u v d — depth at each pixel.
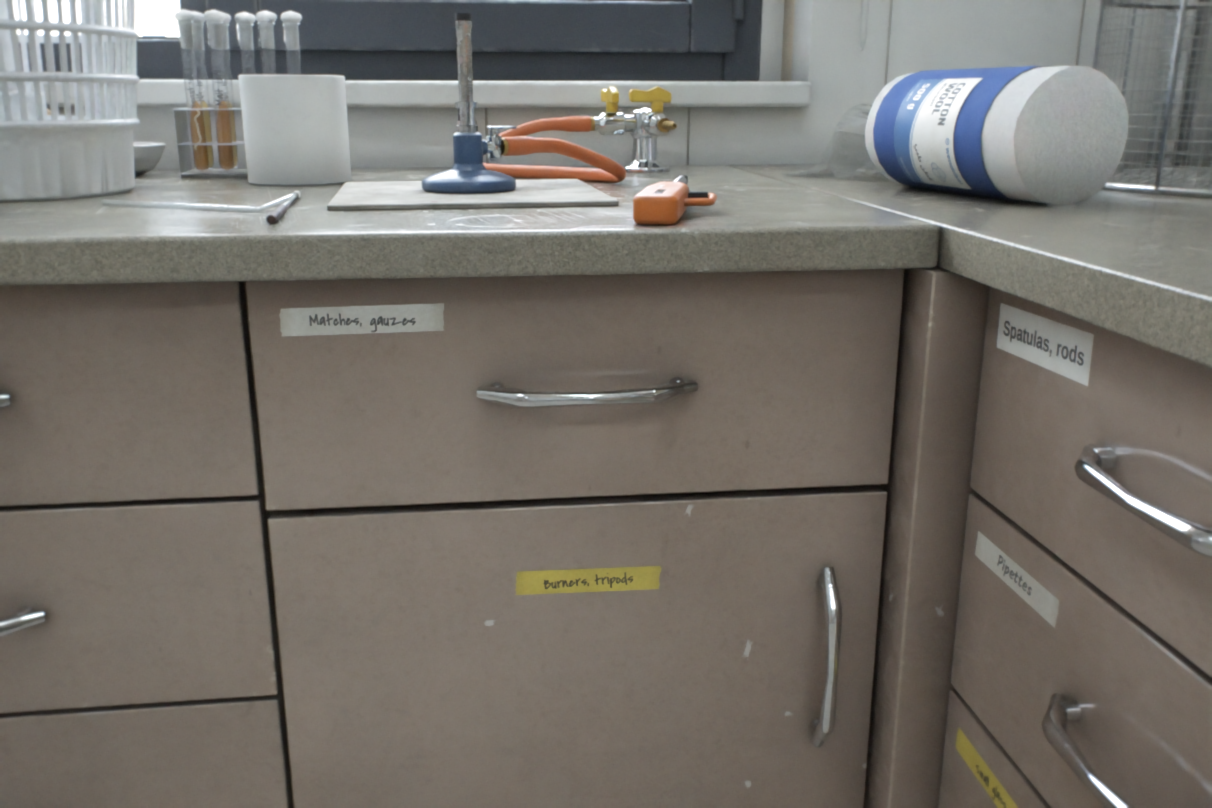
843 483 0.796
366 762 0.813
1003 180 0.839
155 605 0.759
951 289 0.724
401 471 0.753
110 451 0.725
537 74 1.398
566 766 0.835
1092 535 0.608
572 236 0.692
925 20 1.320
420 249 0.682
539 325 0.736
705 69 1.421
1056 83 0.798
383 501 0.757
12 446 0.716
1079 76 0.801
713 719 0.839
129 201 0.872
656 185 0.788
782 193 0.948
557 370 0.746
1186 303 0.476
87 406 0.715
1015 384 0.690
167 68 1.344
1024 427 0.681
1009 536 0.705
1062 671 0.646
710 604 0.811
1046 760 0.668
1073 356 0.621
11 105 0.890
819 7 1.300
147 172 1.194
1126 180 1.022
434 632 0.790
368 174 1.173
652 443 0.769
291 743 0.801
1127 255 0.580
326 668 0.788
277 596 0.768
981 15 1.326
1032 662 0.681
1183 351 0.479
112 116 0.912
